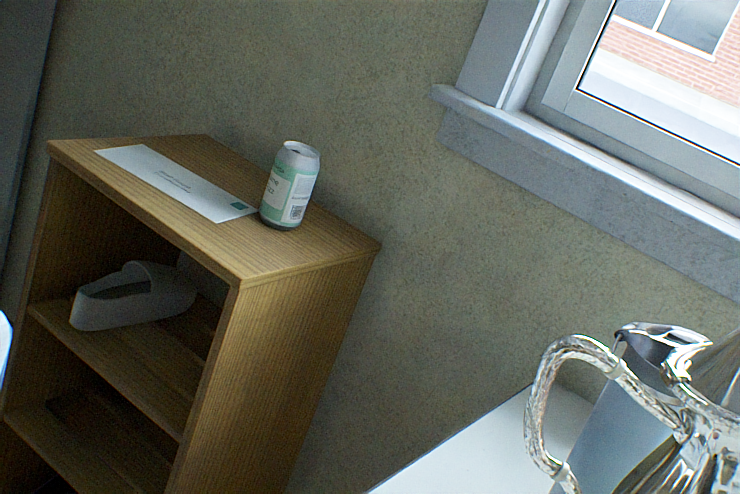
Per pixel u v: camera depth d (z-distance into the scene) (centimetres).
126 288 146.5
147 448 152.4
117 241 147.4
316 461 155.1
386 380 144.0
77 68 174.9
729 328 112.5
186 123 160.5
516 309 128.9
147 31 162.6
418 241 136.6
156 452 151.3
